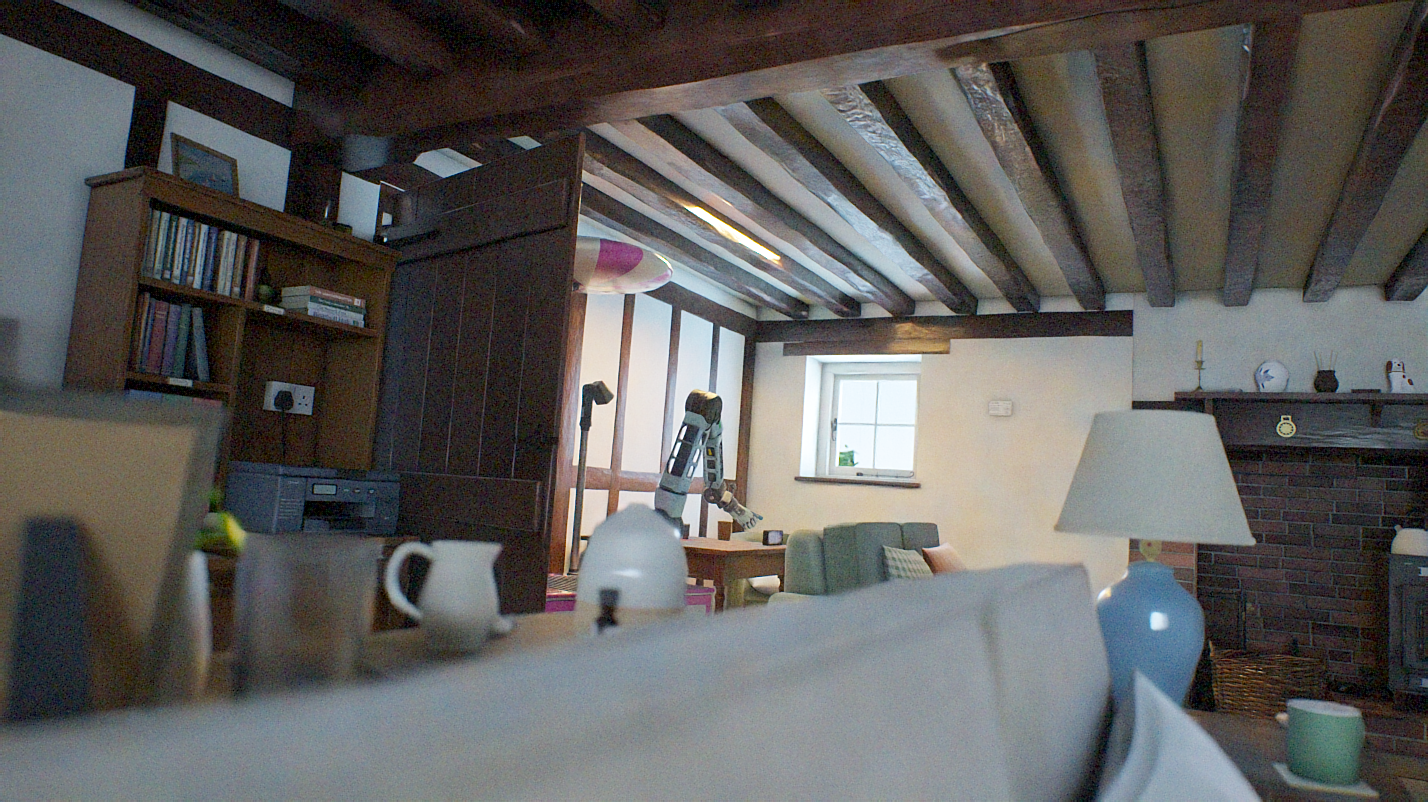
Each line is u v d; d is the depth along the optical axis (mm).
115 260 2216
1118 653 1466
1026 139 2725
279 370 2800
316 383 2919
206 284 2397
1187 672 1440
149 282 2216
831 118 2866
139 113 2434
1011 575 761
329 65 2584
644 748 215
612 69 2265
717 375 5365
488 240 2711
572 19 2345
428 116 2589
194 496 523
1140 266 4018
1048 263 4335
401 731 193
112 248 2230
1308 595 4956
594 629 869
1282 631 4992
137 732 228
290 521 2363
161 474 506
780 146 2895
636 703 217
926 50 1972
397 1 2326
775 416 5683
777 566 4287
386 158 2893
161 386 2342
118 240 2221
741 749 251
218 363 2445
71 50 2279
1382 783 1210
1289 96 2489
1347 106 2514
